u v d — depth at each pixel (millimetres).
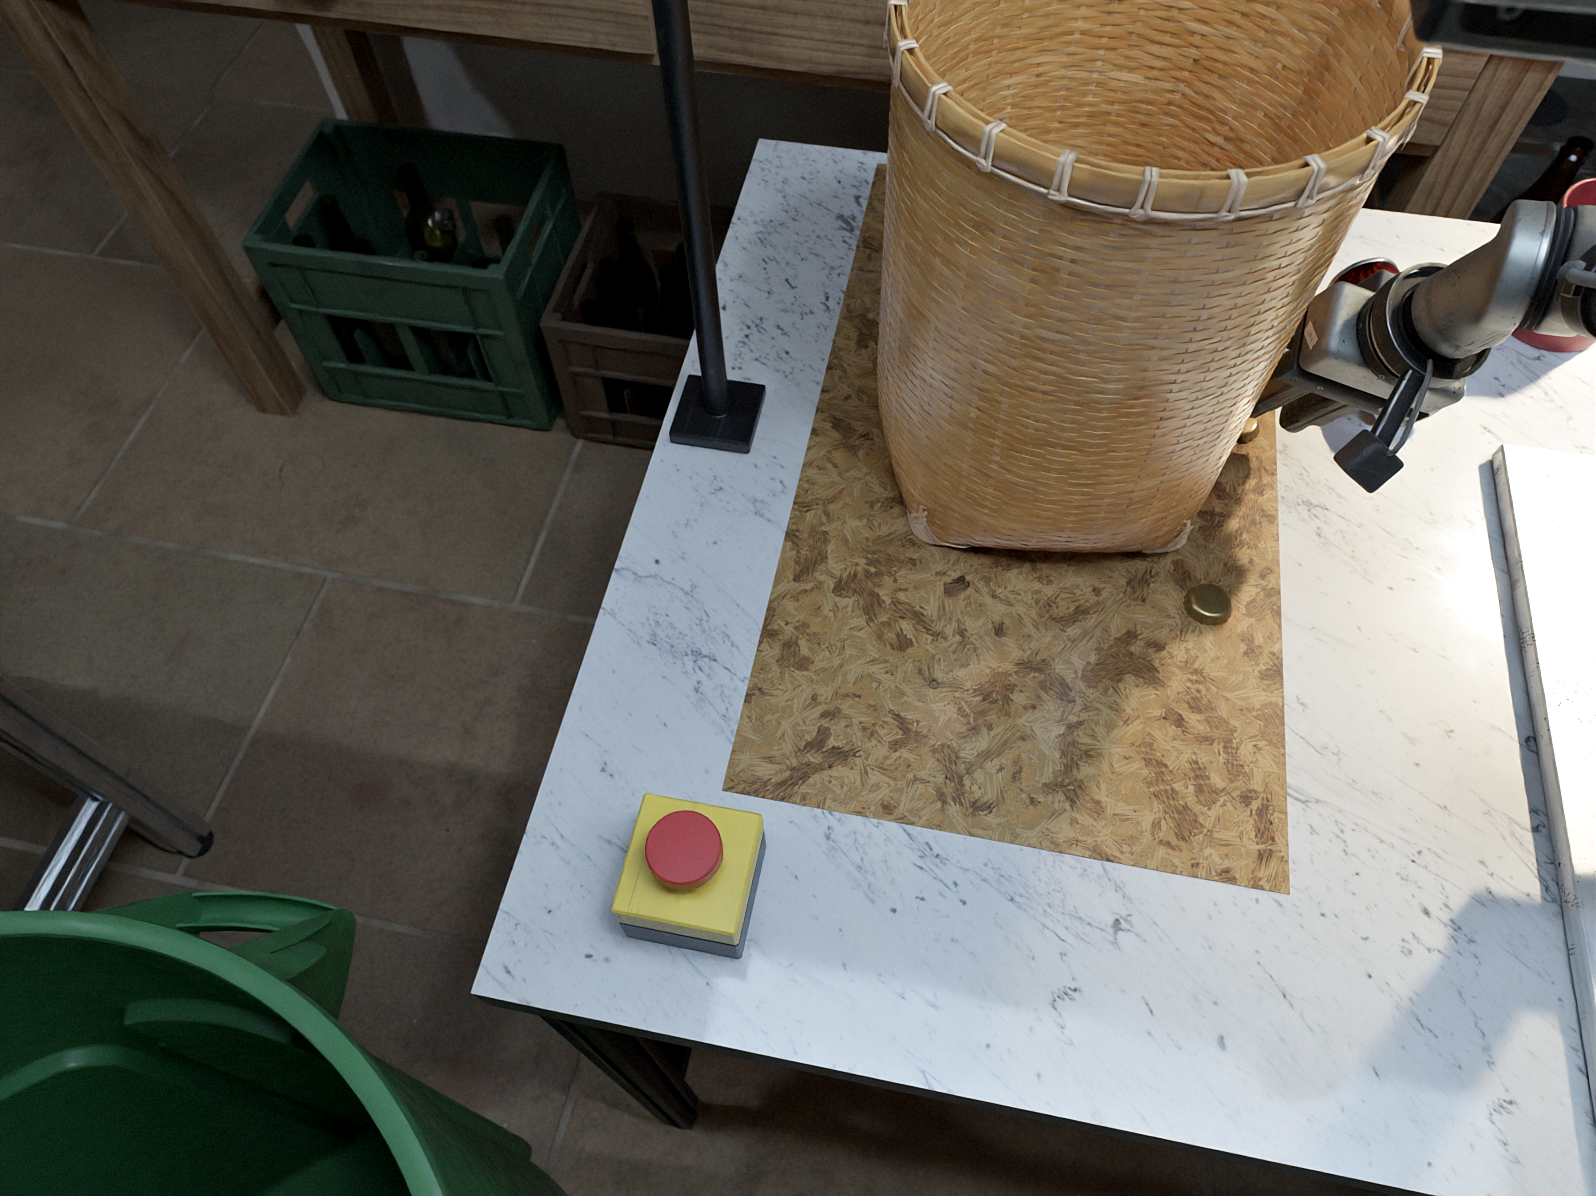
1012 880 636
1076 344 550
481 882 1447
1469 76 981
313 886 1447
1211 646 712
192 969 657
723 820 600
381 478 1794
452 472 1799
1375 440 600
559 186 1716
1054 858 642
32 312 2000
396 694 1591
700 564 750
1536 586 714
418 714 1574
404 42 1918
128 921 642
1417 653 708
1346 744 676
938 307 589
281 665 1620
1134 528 694
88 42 1328
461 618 1655
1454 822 650
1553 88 1394
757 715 691
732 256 906
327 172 1747
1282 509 768
